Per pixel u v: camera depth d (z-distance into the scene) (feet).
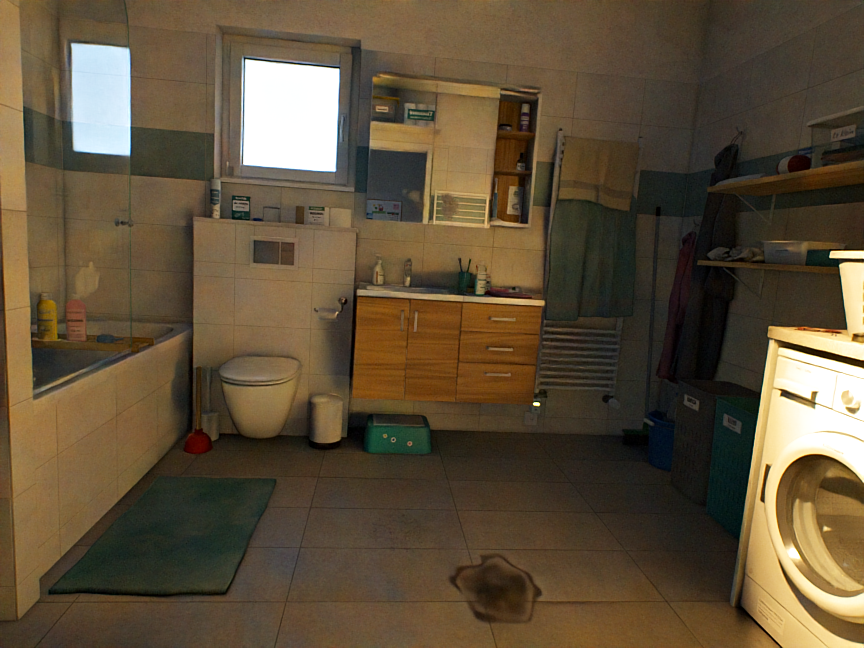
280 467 8.609
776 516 5.159
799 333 5.081
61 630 4.863
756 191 8.100
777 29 8.408
